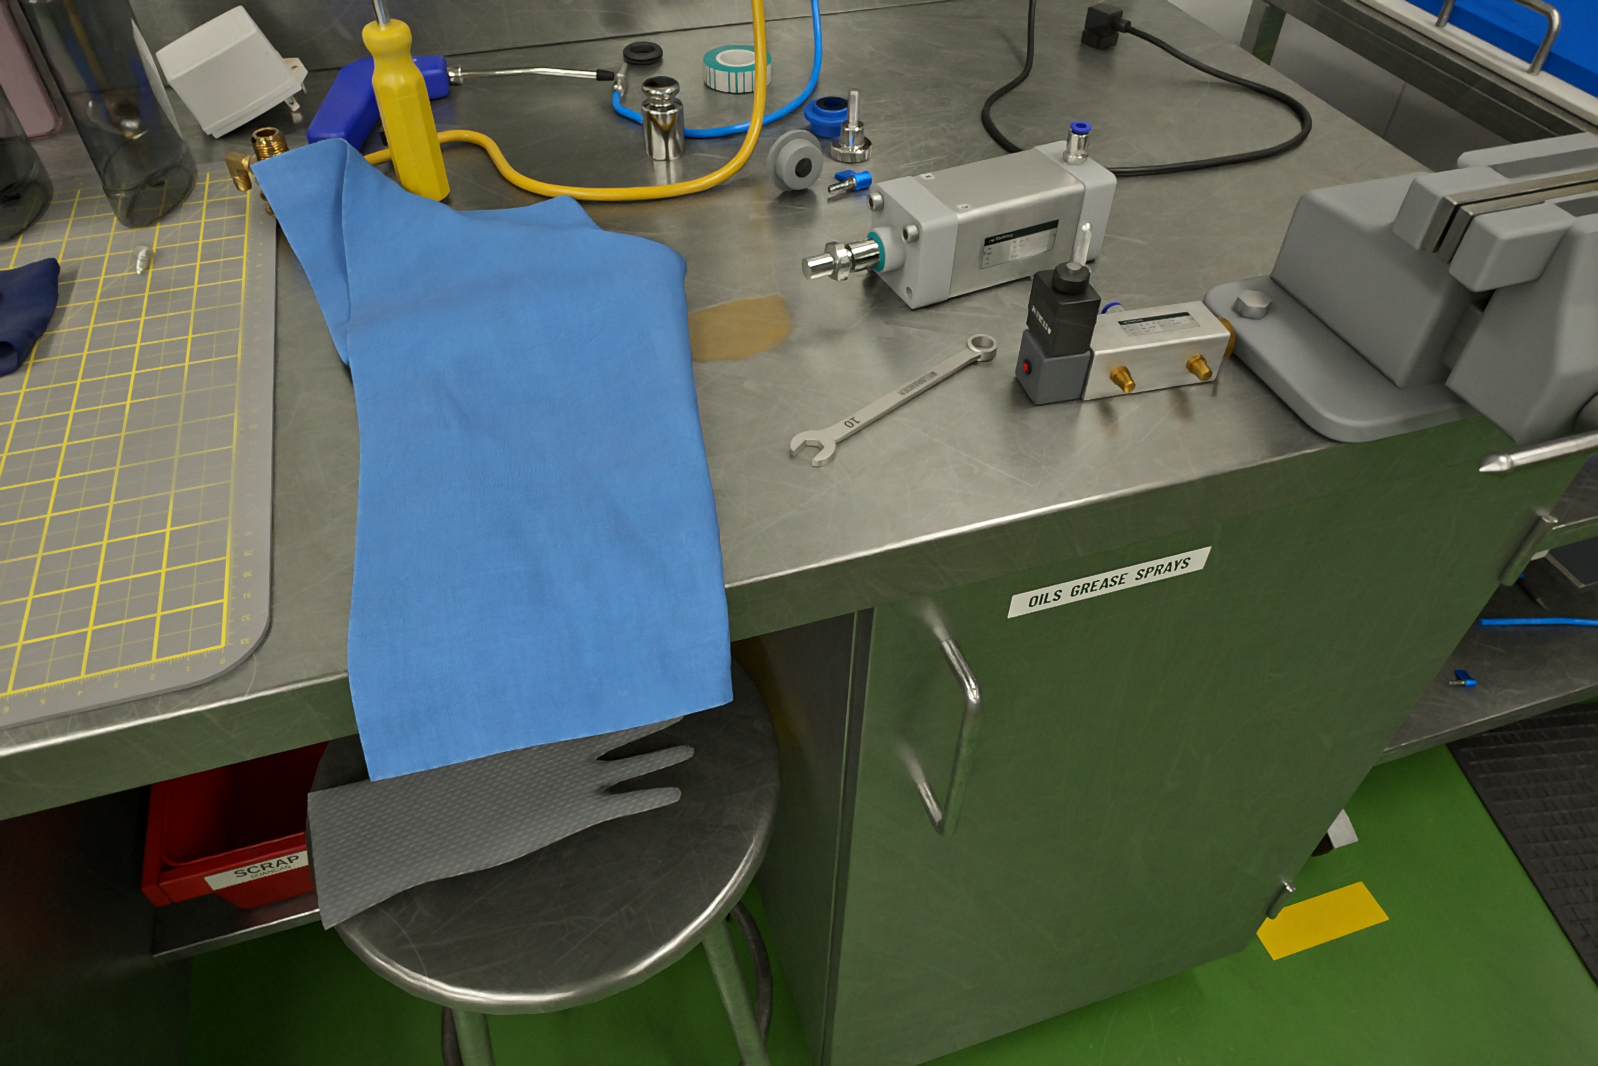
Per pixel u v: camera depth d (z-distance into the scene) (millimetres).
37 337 569
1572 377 459
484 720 433
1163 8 943
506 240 627
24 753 402
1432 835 1358
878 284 628
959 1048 1066
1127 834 833
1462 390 503
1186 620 641
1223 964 1240
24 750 401
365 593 453
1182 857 903
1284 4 996
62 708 409
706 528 470
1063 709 668
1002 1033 1077
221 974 1219
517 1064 1155
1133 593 603
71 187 692
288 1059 1156
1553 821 1371
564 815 692
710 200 695
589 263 601
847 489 504
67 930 887
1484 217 439
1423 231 466
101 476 501
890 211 597
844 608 497
